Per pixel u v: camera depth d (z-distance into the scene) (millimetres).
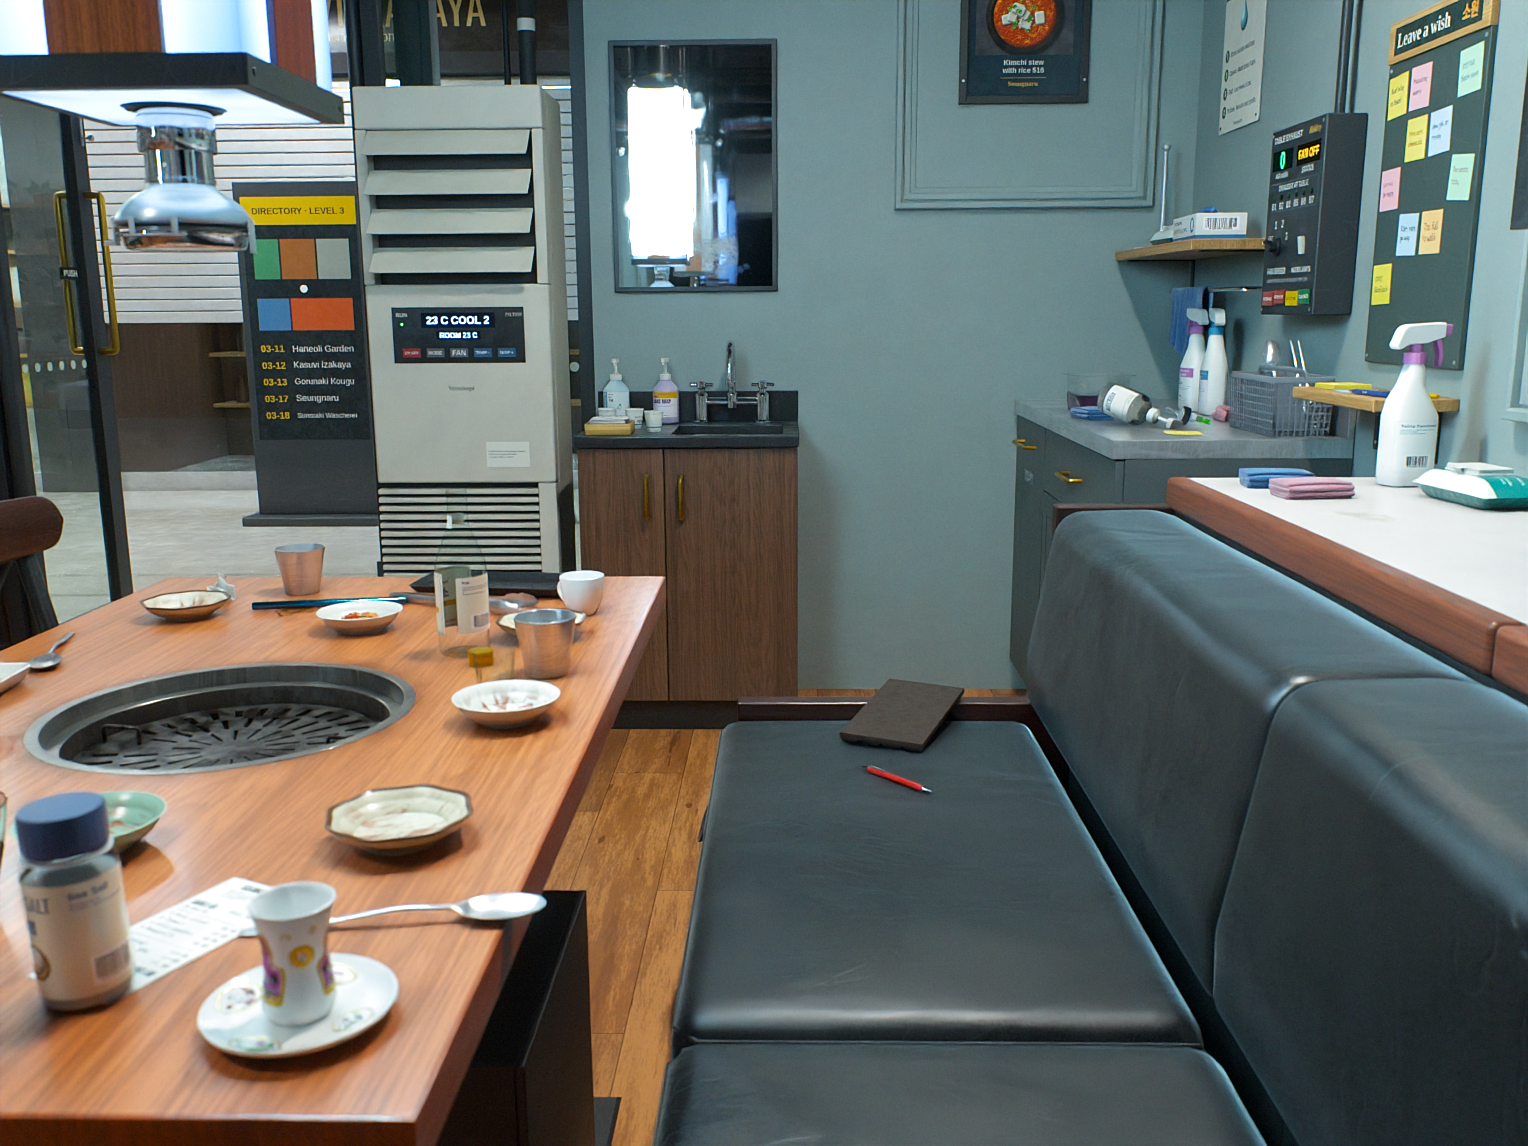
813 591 3999
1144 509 2226
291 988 781
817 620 4017
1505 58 2105
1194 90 3681
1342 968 1011
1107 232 3764
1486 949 836
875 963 1425
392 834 1072
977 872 1650
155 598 1889
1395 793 987
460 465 3592
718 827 1821
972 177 3742
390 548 3646
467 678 1553
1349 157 2616
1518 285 2019
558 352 3639
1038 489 3525
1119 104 3693
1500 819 890
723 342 3853
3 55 1174
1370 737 1067
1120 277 3789
